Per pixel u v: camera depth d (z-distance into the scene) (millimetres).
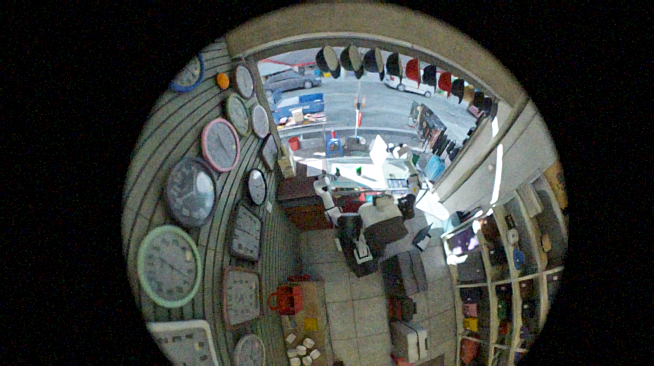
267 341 674
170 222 233
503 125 670
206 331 247
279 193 1329
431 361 1245
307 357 804
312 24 216
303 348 872
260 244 871
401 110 4502
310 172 1445
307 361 761
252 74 493
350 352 1431
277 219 1323
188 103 182
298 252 1942
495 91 377
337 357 1391
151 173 128
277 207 1344
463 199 1859
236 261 635
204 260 398
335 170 1452
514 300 589
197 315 261
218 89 312
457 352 1191
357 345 1481
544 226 431
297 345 888
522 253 678
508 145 755
